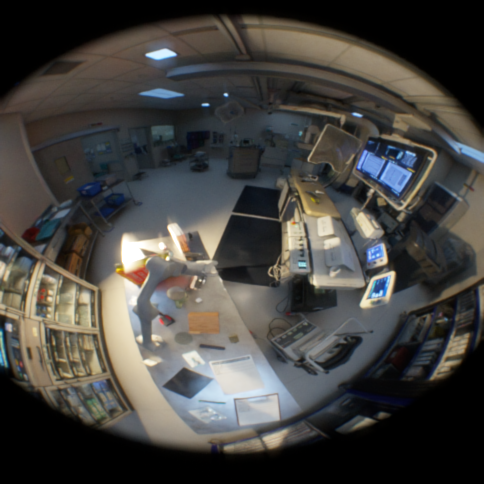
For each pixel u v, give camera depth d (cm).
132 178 419.6
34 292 50.1
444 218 118.9
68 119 117.9
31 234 97.8
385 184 130.5
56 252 102.4
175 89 154.0
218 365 49.3
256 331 128.3
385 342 85.7
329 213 157.8
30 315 34.8
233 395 32.2
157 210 286.6
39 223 106.8
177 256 105.4
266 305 153.1
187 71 58.3
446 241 130.4
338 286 95.5
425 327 50.2
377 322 115.0
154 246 111.5
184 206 298.3
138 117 295.4
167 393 29.7
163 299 79.5
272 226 257.1
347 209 325.5
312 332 93.3
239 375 44.0
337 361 50.0
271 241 229.8
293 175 253.7
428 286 135.5
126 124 276.2
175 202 310.1
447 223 117.9
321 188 215.1
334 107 144.9
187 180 404.6
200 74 68.5
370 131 158.1
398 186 108.0
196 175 436.7
